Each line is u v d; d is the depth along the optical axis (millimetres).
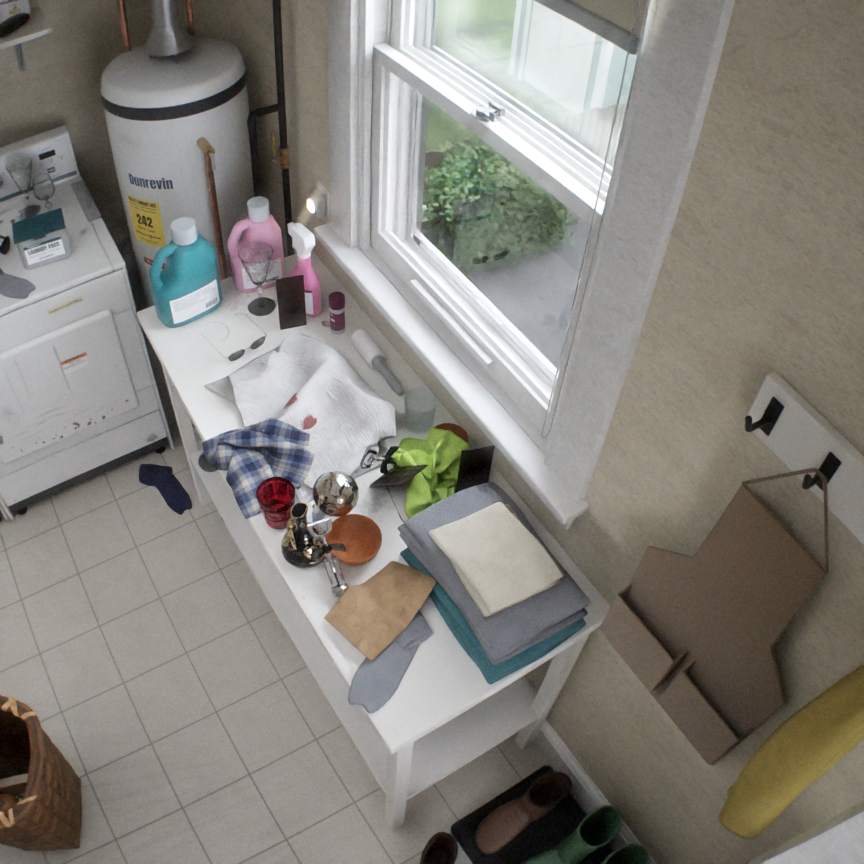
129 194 2210
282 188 2393
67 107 2588
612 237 1183
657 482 1360
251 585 2633
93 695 2325
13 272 2221
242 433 1828
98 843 2022
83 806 2089
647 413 1312
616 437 1416
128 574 2620
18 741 1954
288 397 1968
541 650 1544
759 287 995
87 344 2350
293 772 2233
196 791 2165
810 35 761
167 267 2043
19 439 2426
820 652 1136
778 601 1124
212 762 2229
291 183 2310
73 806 1940
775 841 1414
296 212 2367
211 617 2545
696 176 1011
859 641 1051
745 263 1000
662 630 1446
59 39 2388
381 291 1956
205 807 2136
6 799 1933
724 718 1365
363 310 2209
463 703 1503
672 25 903
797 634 1172
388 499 1804
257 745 2278
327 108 1899
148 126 1993
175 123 1998
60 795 1830
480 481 1785
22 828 1660
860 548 996
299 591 1639
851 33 715
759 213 944
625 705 1773
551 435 1569
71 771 2009
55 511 2757
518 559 1529
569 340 1473
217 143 2115
